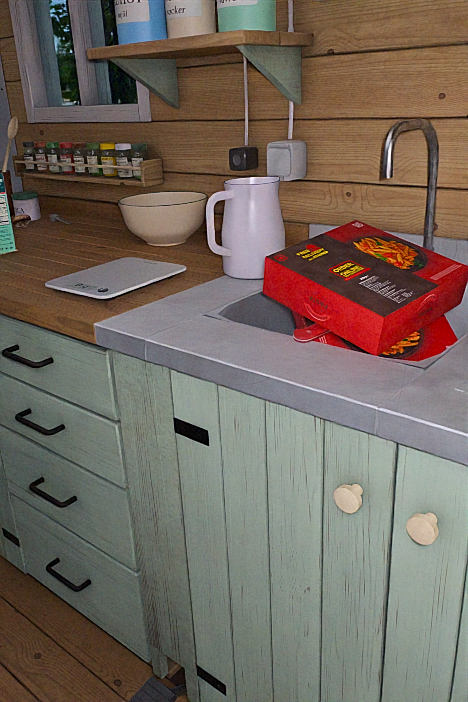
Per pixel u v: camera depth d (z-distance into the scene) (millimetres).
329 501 792
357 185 1281
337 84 1237
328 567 833
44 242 1532
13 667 1437
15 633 1528
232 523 936
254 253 1124
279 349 836
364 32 1170
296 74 1265
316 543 833
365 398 694
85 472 1178
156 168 1597
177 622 1137
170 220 1367
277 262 897
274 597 929
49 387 1159
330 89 1250
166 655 1290
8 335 1196
